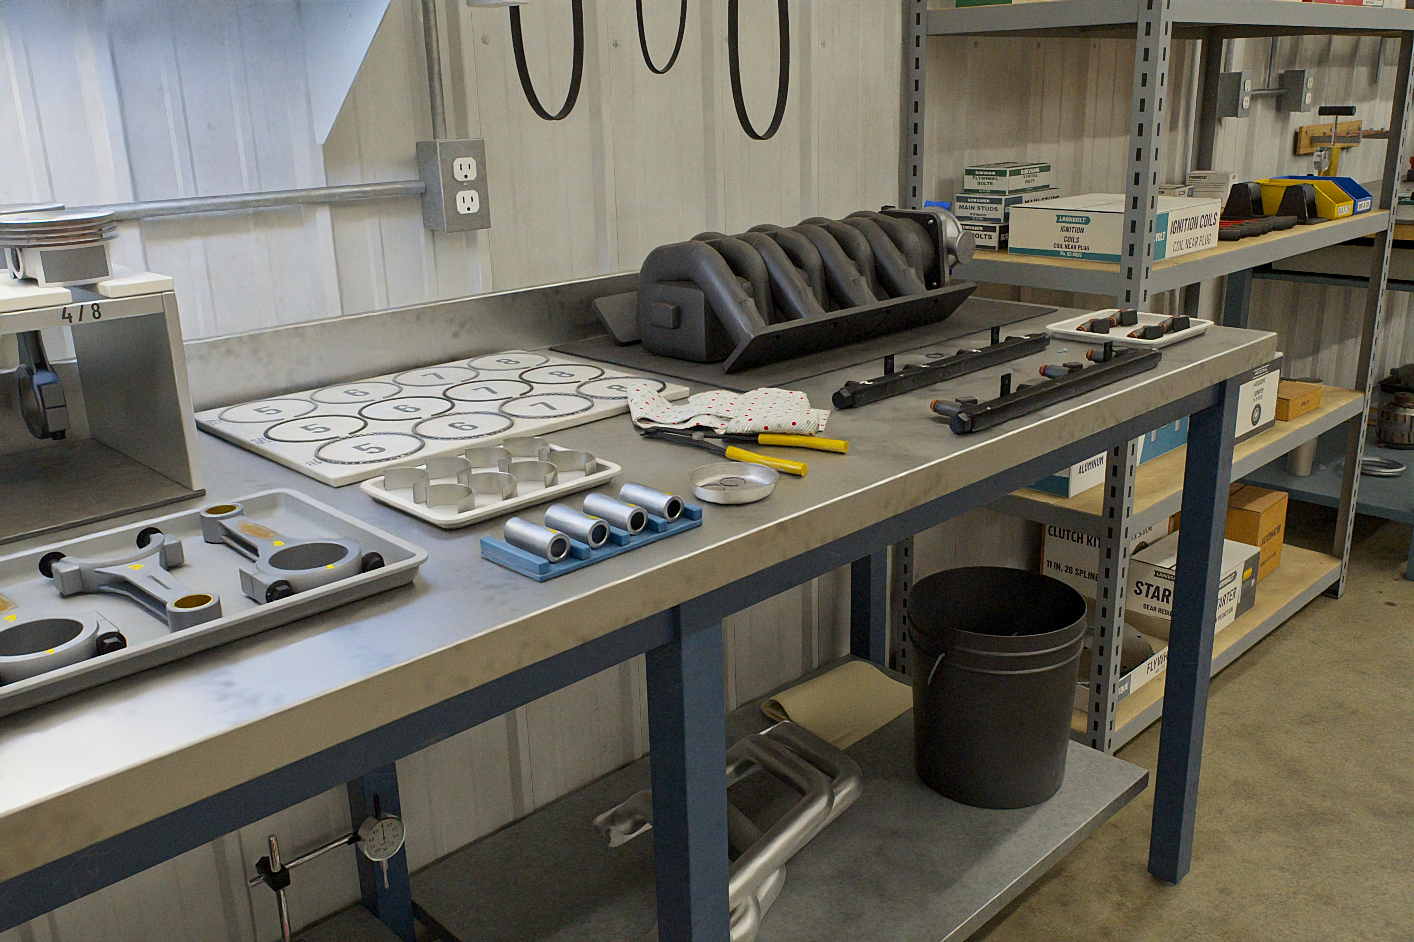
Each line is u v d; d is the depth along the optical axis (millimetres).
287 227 1480
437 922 1645
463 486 1067
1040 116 2589
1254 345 1668
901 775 1961
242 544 975
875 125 2216
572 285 1751
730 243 1631
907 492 1154
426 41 1530
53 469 1204
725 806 1117
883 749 2038
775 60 2003
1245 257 2261
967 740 1835
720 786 1106
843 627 2448
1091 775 1947
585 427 1327
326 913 1713
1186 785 1918
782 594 2287
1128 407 1440
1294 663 2725
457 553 974
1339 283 3157
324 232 1495
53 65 1271
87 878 722
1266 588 2879
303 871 1673
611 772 2061
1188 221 2159
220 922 1599
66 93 1284
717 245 1638
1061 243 2159
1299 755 2358
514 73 1660
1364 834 2109
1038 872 1742
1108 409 1405
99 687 767
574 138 1753
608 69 1749
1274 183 2677
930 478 1176
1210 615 1851
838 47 2103
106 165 1314
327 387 1483
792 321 1525
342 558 926
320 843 1684
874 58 2178
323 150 1483
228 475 1192
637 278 1835
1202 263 2139
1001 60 2451
